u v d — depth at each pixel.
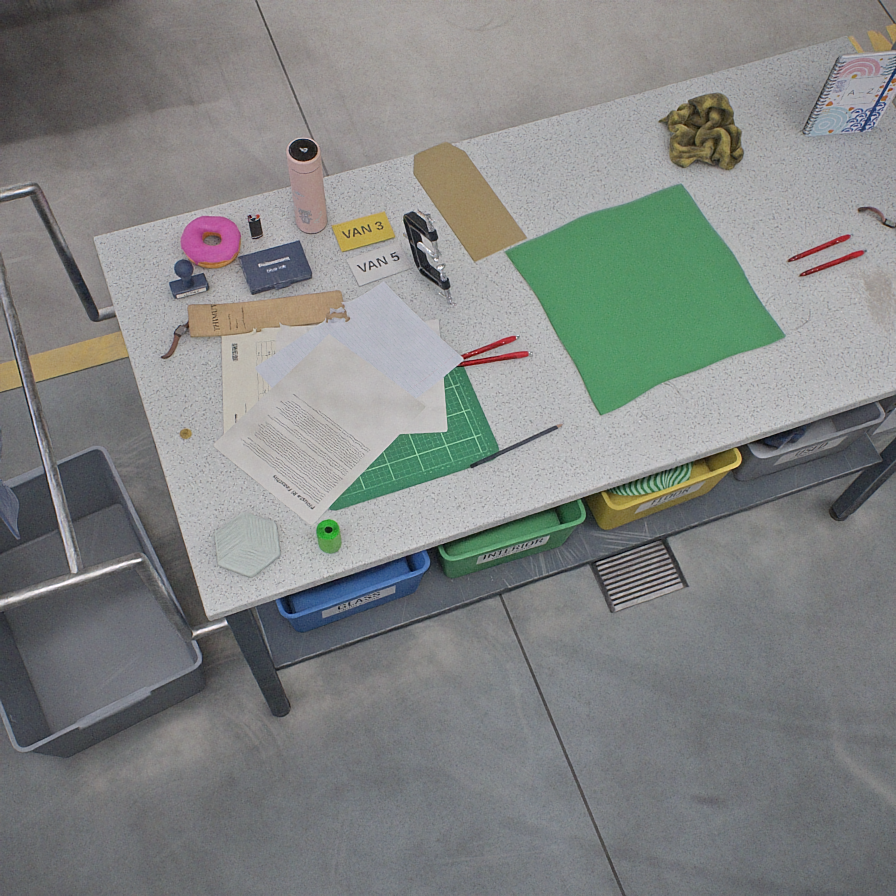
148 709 2.408
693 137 2.106
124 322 1.898
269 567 1.724
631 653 2.593
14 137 3.148
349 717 2.503
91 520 2.671
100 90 3.233
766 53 3.399
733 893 2.383
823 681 2.585
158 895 2.334
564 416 1.857
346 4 3.415
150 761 2.446
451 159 2.073
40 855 2.358
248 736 2.477
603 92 3.311
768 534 2.734
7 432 2.765
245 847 2.380
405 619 2.270
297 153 1.824
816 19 3.464
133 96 3.229
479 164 2.073
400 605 2.282
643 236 2.014
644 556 2.694
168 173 3.120
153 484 2.722
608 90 3.315
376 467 1.800
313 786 2.438
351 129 3.214
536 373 1.890
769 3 3.485
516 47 3.371
